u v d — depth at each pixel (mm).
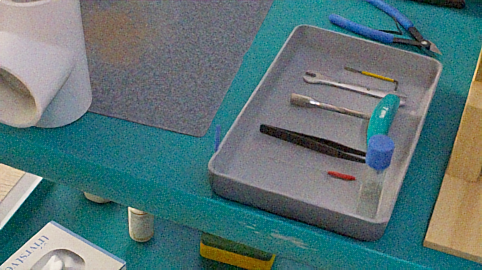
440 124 807
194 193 718
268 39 896
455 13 960
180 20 911
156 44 875
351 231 680
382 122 769
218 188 705
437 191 737
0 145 717
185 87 824
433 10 962
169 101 807
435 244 681
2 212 1860
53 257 1037
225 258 1131
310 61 865
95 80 825
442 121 810
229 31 901
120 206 1206
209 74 842
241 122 754
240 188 695
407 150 767
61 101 750
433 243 681
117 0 935
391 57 850
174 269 1125
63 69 714
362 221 667
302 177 736
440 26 937
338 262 652
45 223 1172
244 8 936
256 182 728
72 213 1190
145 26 899
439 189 739
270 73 806
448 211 708
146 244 1155
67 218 1182
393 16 935
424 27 933
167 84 826
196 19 914
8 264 1032
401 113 811
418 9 961
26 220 1169
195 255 1146
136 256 1138
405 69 851
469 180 736
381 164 648
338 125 791
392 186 732
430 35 922
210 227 681
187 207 677
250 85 834
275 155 755
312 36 869
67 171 704
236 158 748
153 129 777
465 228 694
